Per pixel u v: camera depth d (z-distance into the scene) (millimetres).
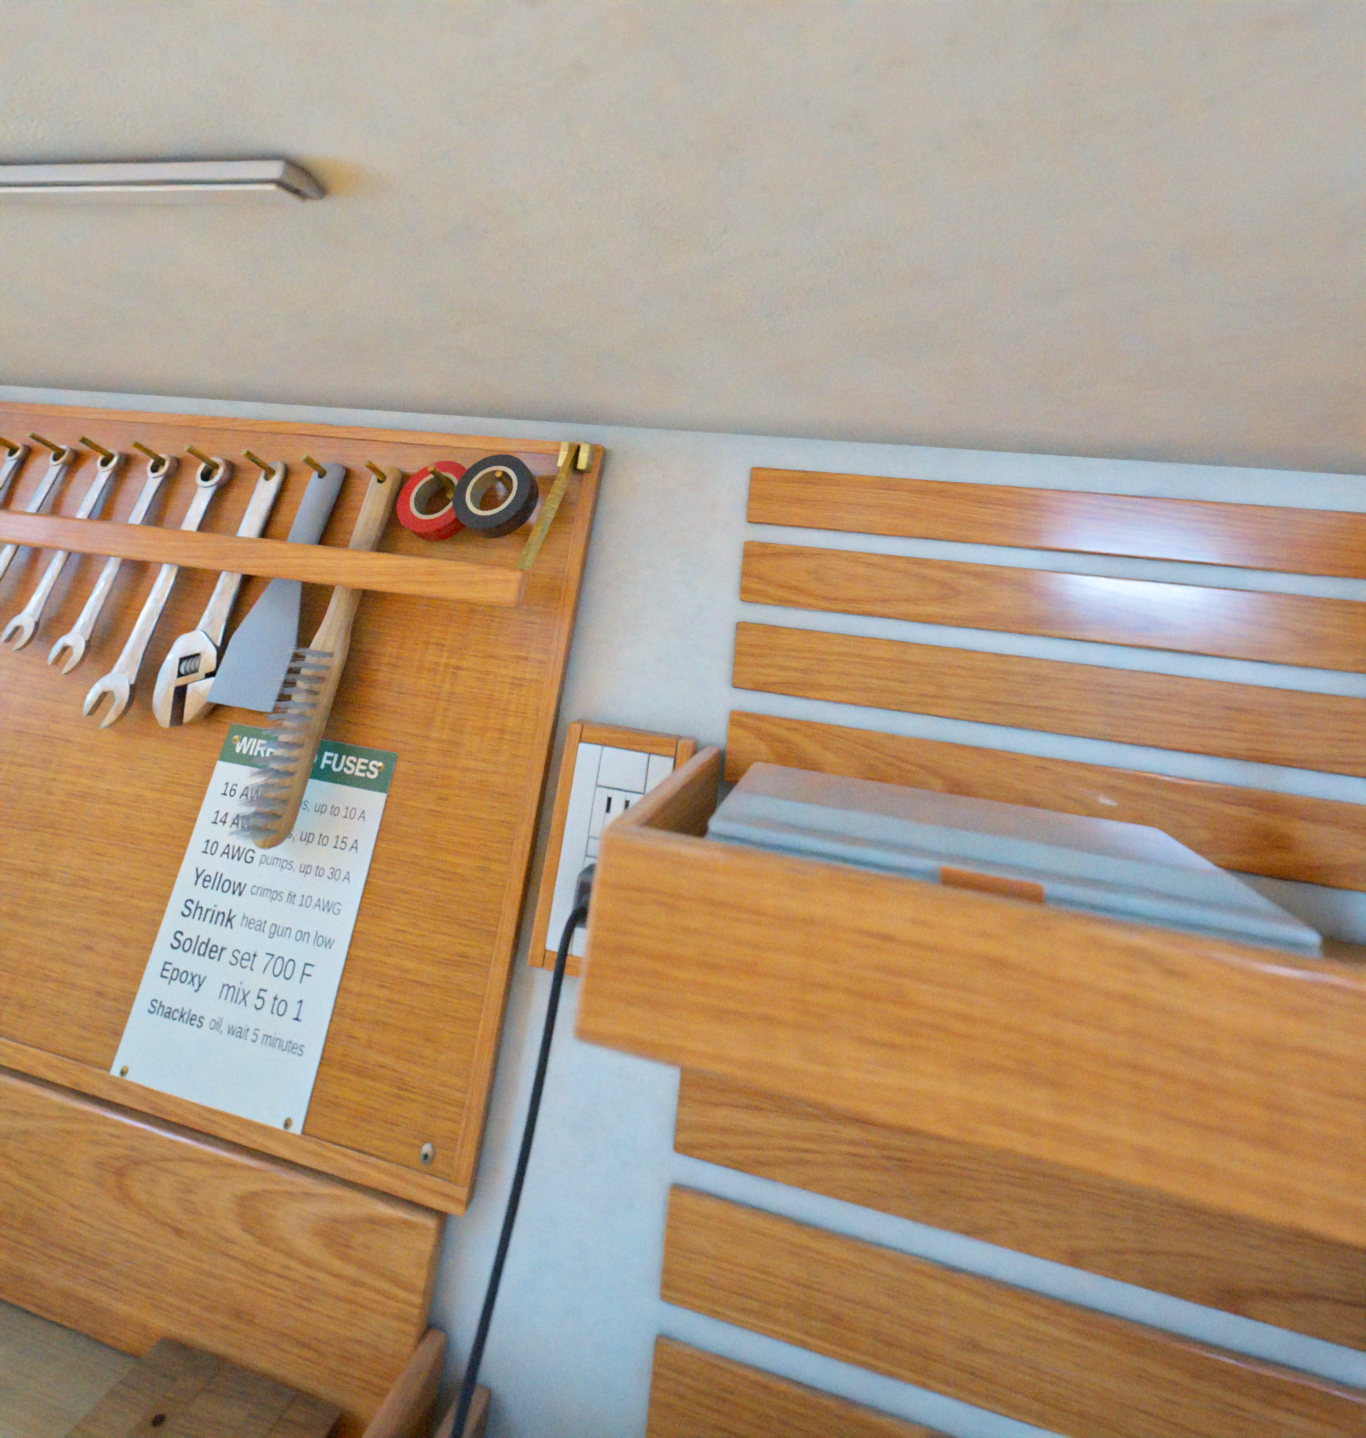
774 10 264
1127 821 429
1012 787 446
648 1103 419
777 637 507
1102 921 248
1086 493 511
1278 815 418
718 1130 403
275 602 561
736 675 501
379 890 478
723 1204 391
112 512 644
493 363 541
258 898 488
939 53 269
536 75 306
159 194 392
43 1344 402
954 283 381
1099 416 475
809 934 258
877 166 320
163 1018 468
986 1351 352
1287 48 248
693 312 442
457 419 636
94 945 495
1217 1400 333
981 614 490
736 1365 366
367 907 475
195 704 537
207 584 596
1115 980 238
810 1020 248
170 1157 435
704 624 526
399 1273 395
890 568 513
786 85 291
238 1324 398
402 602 560
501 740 504
